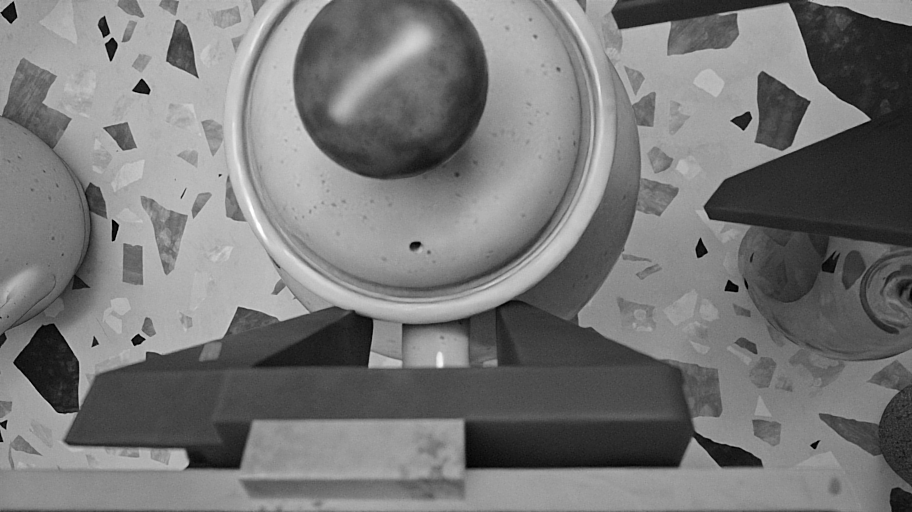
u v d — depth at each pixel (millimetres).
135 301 438
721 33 362
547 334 105
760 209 143
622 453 71
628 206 216
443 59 103
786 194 142
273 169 138
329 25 104
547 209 140
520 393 69
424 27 103
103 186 430
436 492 64
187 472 69
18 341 455
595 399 68
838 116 359
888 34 350
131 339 442
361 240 136
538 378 70
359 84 103
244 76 152
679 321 386
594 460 72
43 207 369
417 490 64
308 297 220
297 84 107
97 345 446
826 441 383
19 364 458
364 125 104
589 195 147
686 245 380
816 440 384
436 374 71
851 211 129
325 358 121
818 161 143
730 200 151
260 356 88
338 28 104
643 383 69
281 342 101
